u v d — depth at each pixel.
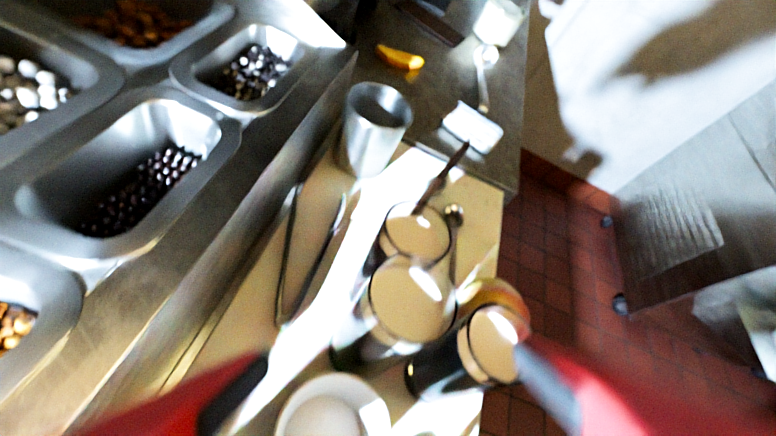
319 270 0.395
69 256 0.224
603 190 2.147
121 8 0.410
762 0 1.355
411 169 0.535
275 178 0.357
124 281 0.229
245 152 0.318
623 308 1.758
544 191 2.182
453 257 0.461
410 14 0.804
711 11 1.408
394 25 0.764
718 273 1.363
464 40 0.844
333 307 0.378
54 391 0.191
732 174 1.486
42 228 0.228
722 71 1.543
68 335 0.204
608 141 1.913
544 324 1.621
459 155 0.316
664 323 1.616
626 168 2.004
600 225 2.192
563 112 1.863
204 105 0.327
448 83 0.708
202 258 0.258
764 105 1.500
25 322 0.218
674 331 1.640
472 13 0.954
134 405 0.060
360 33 0.698
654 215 1.760
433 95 0.665
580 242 2.033
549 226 2.013
